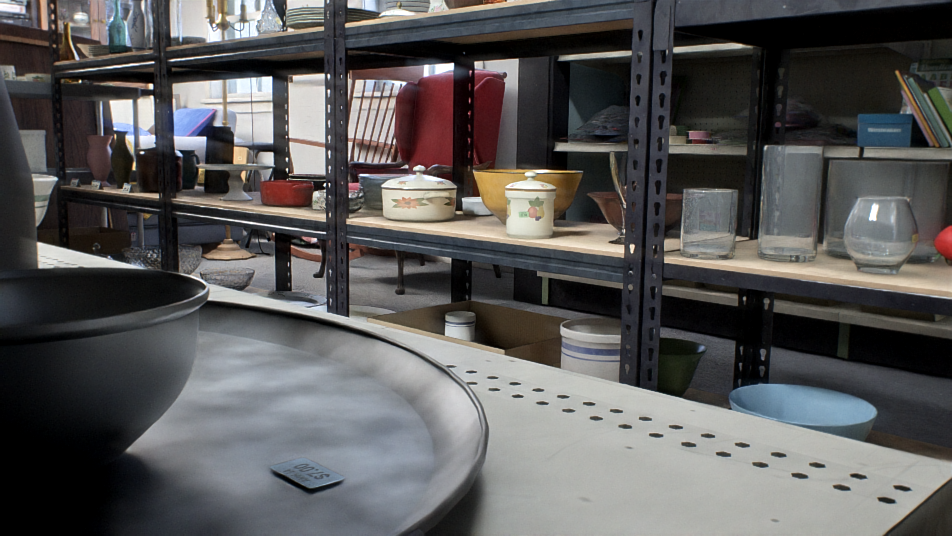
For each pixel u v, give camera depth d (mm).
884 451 287
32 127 4027
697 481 259
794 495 250
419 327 2367
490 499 244
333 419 300
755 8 1397
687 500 245
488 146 4157
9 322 290
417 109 4505
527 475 262
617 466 271
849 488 257
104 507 226
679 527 228
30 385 213
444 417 290
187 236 4927
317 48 2211
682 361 1892
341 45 2139
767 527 229
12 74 3518
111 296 298
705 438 298
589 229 2046
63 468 236
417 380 330
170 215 2839
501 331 2424
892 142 2628
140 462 258
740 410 1522
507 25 1764
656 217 1560
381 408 313
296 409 312
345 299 2224
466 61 2475
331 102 2188
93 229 3998
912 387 2468
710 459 278
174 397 254
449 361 397
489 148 4162
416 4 2419
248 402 318
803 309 2776
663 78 1561
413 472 253
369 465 259
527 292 3672
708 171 3618
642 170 1571
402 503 232
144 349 232
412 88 4503
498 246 1838
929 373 2624
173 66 2820
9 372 211
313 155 5625
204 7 6366
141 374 233
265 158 6017
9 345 209
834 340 2779
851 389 2438
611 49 2131
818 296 1369
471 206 2354
